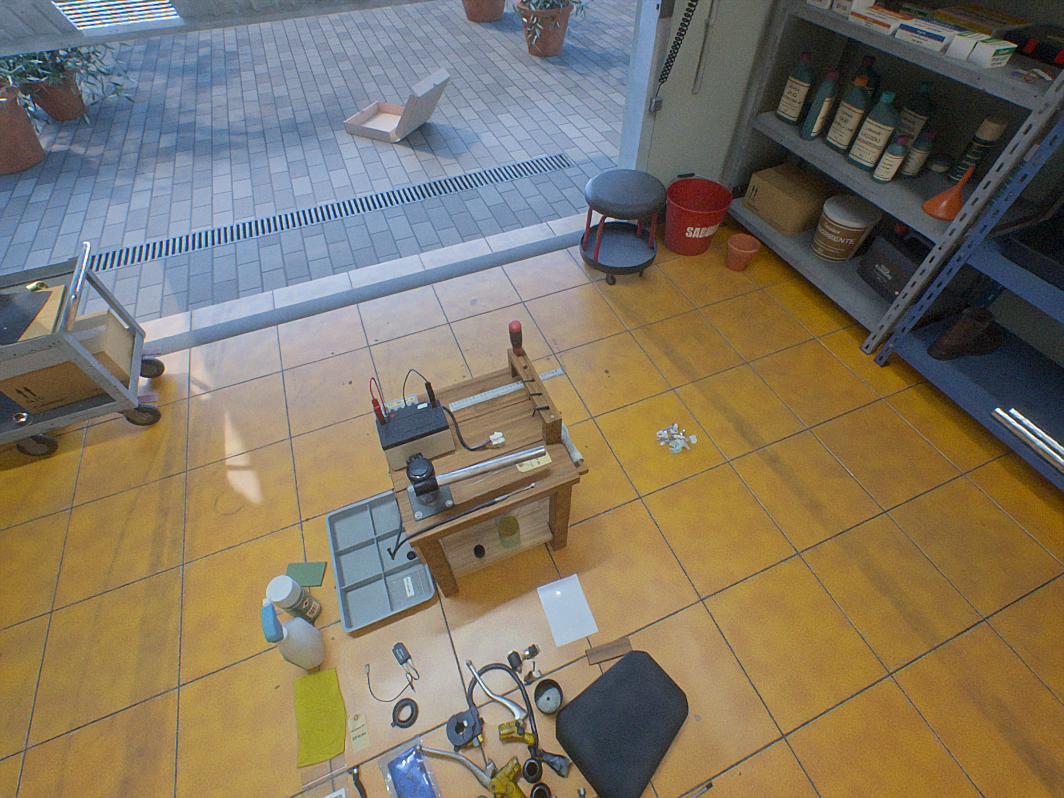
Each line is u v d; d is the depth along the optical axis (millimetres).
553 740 1178
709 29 1857
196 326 2087
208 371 1927
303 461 1668
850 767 1139
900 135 1655
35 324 1426
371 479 1622
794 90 1971
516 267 2311
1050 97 1231
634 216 1909
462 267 2306
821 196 2147
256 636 1329
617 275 2270
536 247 2397
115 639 1328
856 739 1172
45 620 1361
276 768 1151
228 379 1900
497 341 2010
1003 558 1435
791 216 2170
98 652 1309
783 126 2044
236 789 1128
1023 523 1500
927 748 1159
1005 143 1694
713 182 2282
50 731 1201
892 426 1727
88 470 1656
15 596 1402
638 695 1191
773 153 2467
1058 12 1483
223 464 1664
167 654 1304
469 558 1339
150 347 2005
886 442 1686
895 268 1877
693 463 1644
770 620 1338
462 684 1253
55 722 1213
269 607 1117
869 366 1901
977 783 1118
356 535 1498
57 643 1324
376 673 1270
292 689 1250
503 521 1313
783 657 1282
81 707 1232
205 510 1560
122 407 1608
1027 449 1524
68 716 1220
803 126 1945
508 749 1168
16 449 1712
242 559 1461
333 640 1320
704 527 1505
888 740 1170
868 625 1327
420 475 985
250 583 1417
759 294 2170
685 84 2008
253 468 1653
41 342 1363
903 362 1912
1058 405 1627
